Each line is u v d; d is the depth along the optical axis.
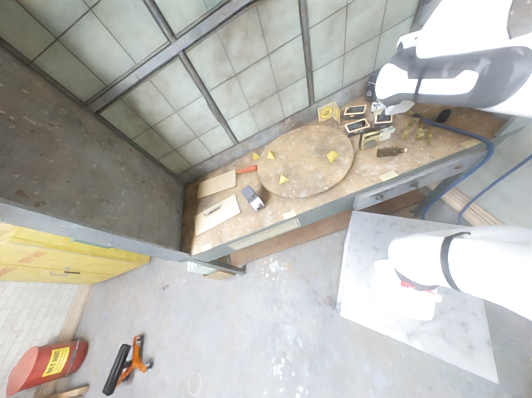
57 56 0.592
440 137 0.661
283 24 0.653
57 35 0.555
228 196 0.972
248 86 0.801
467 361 0.470
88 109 0.727
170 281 1.787
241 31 0.643
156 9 0.550
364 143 0.732
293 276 1.331
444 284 0.320
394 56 0.310
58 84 0.649
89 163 0.648
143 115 0.802
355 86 0.905
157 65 0.661
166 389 1.281
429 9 0.679
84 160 0.635
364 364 0.949
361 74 0.871
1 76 0.509
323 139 0.842
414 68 0.268
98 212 0.608
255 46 0.688
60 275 1.623
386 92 0.331
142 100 0.753
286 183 0.792
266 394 1.047
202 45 0.651
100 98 0.706
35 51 0.572
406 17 0.720
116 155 0.777
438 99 0.240
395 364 0.905
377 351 0.955
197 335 1.393
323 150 0.805
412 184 0.703
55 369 1.529
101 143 0.730
